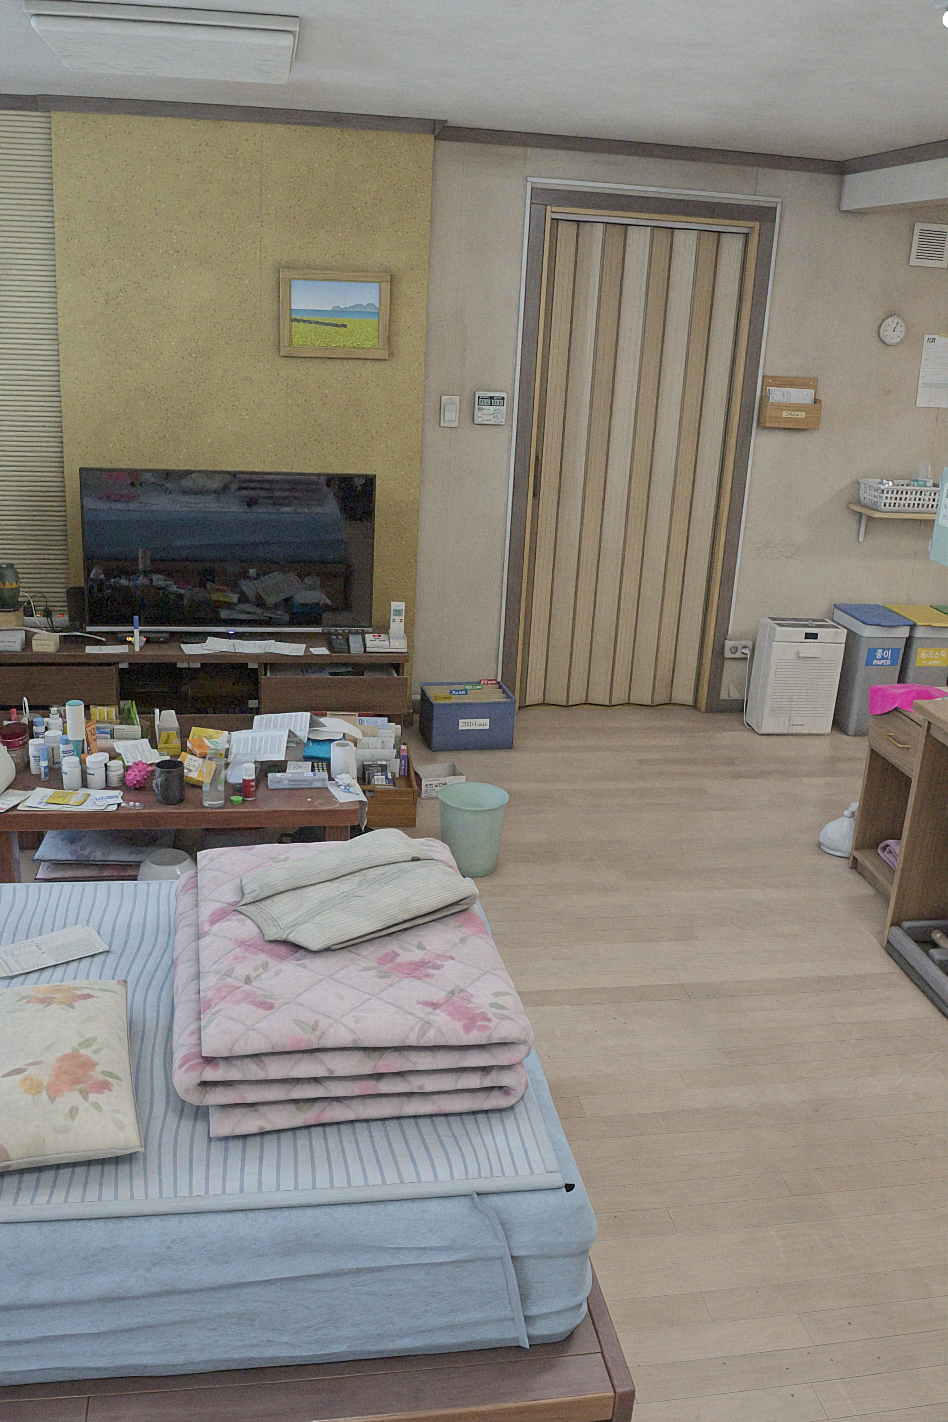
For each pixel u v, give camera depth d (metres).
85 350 4.372
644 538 5.222
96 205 4.219
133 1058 1.883
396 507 4.751
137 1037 1.937
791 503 5.173
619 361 4.950
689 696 5.465
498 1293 1.671
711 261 4.873
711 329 4.971
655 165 4.628
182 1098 1.690
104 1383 1.622
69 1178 1.619
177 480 4.327
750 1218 2.386
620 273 4.838
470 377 4.780
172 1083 1.829
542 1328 1.703
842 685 5.261
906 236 4.876
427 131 4.310
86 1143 1.606
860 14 2.426
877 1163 2.561
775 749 5.013
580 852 3.972
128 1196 1.593
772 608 5.318
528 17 2.655
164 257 4.313
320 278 4.405
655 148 4.582
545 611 5.246
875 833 3.926
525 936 3.427
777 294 4.869
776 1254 2.294
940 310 5.001
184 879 2.216
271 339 4.468
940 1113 2.736
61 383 4.395
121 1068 1.739
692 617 5.354
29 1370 1.581
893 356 5.033
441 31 2.845
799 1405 1.963
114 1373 1.616
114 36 2.745
